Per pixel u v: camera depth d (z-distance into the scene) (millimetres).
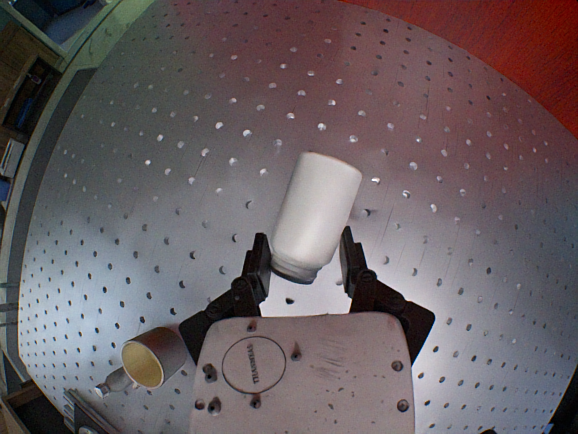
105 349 329
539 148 272
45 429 555
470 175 293
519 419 196
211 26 393
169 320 322
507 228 271
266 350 91
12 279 1394
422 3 276
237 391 76
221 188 337
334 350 86
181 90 373
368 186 312
